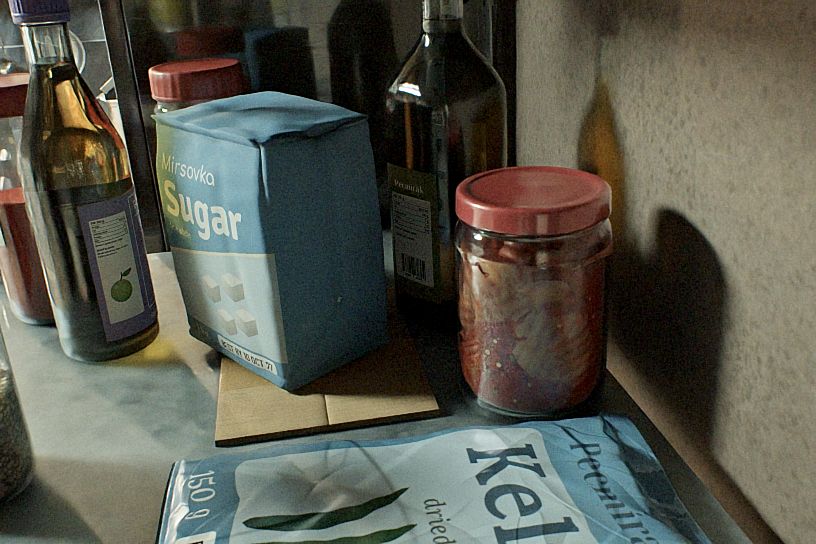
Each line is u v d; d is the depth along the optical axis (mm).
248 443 445
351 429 452
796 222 337
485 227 406
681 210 433
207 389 501
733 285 390
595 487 360
